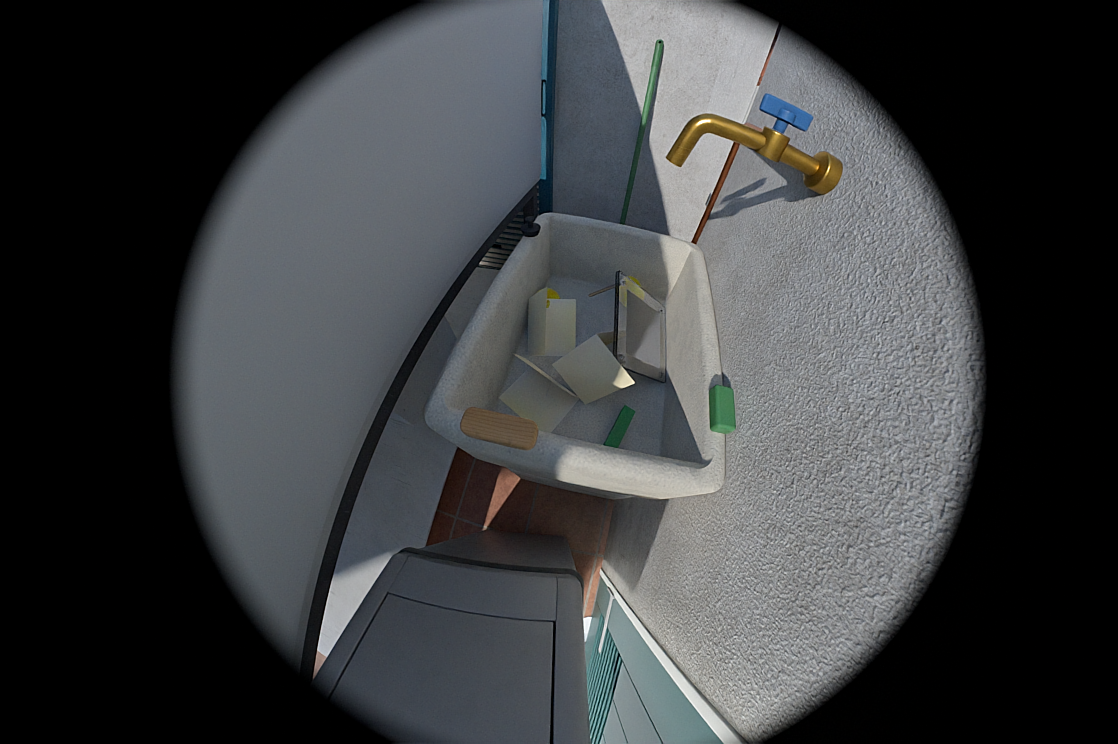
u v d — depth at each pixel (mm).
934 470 73
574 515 970
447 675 178
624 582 579
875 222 128
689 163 785
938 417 78
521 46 355
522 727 137
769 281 301
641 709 246
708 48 412
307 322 209
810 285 219
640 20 385
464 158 391
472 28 217
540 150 727
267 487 169
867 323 144
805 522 167
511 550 547
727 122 171
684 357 502
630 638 413
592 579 849
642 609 419
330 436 268
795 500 189
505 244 1238
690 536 362
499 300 437
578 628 271
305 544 214
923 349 93
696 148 726
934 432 79
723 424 318
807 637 110
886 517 97
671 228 1062
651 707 229
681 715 172
